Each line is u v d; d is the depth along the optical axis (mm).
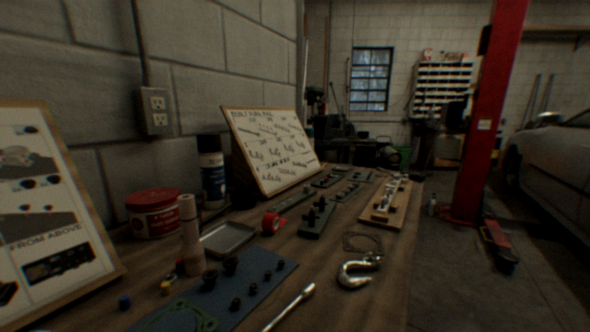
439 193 3281
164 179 646
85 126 482
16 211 315
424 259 1811
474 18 4226
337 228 539
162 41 590
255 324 295
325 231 525
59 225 342
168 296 340
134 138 566
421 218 2509
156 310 311
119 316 307
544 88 4544
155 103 549
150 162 606
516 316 1307
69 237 346
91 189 506
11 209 313
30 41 402
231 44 785
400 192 746
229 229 530
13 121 346
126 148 553
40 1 406
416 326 1245
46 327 291
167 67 611
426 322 1269
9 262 295
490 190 3409
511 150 3391
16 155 335
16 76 394
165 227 497
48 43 422
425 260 1799
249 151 726
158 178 631
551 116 2289
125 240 488
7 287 287
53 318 304
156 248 459
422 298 1432
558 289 1506
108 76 504
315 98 2862
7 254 296
